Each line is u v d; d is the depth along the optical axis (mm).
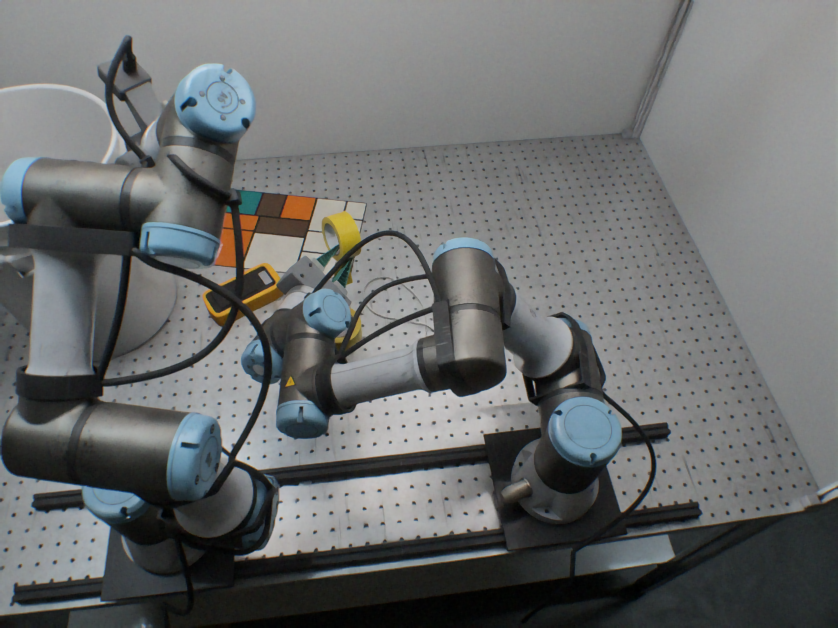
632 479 953
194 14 1073
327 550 865
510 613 1549
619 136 1429
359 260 1197
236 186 1309
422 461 943
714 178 1149
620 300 1153
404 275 1178
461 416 1010
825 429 923
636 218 1277
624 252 1222
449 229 1248
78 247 487
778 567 1622
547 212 1282
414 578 1381
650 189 1328
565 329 805
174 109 493
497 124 1366
